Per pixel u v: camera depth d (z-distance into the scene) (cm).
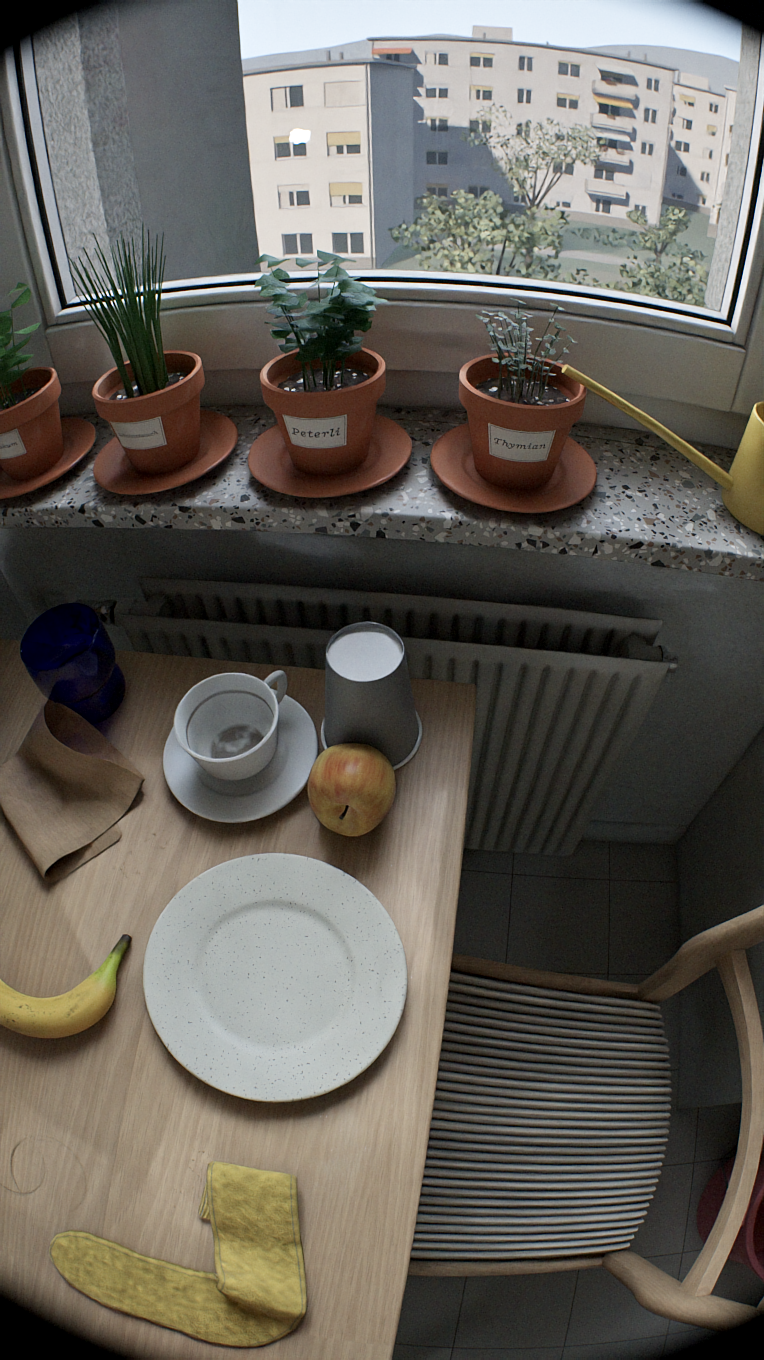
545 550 54.0
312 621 79.7
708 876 107.6
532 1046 68.0
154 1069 40.6
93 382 64.5
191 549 81.3
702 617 78.6
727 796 105.2
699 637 81.5
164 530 79.1
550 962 114.4
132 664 64.7
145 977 43.6
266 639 73.7
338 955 46.4
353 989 44.5
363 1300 29.3
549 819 99.1
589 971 112.7
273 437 59.1
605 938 116.7
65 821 52.8
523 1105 63.6
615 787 114.3
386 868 51.5
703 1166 85.1
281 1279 29.5
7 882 49.5
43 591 82.8
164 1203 33.6
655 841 128.0
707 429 60.3
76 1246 29.5
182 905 47.6
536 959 114.9
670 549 51.6
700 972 57.6
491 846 109.4
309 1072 40.0
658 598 77.4
